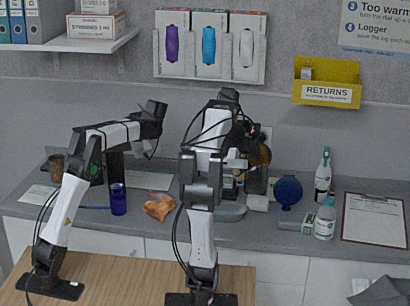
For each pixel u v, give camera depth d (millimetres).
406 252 1502
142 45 1799
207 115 1245
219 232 1606
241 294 1368
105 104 1924
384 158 1812
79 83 1905
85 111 1953
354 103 1611
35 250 1314
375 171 1842
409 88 1686
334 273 1567
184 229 1617
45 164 1955
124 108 1917
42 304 1302
